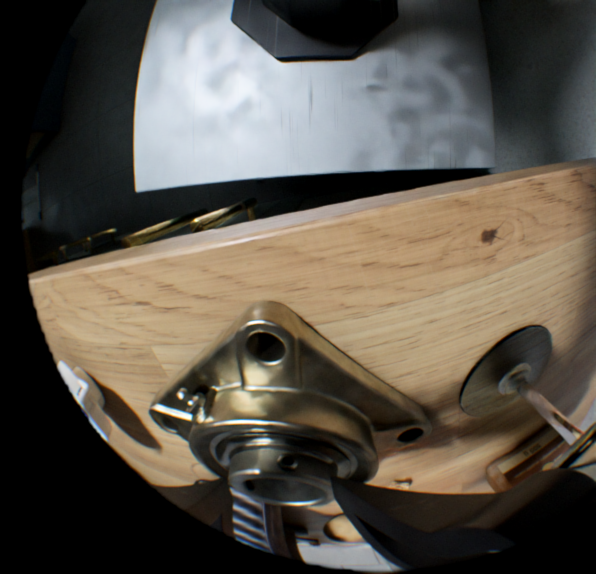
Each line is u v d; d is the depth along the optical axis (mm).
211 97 235
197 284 84
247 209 271
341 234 96
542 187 118
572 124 256
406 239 102
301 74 258
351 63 269
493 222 112
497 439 149
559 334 142
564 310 138
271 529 66
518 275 121
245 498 88
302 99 262
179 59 215
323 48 251
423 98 296
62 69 402
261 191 919
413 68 287
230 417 62
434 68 294
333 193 761
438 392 120
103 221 728
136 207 779
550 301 132
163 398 71
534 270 124
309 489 70
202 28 216
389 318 106
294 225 93
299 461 65
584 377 172
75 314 63
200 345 86
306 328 93
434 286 109
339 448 77
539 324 133
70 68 486
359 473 81
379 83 281
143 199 786
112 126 692
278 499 60
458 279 111
